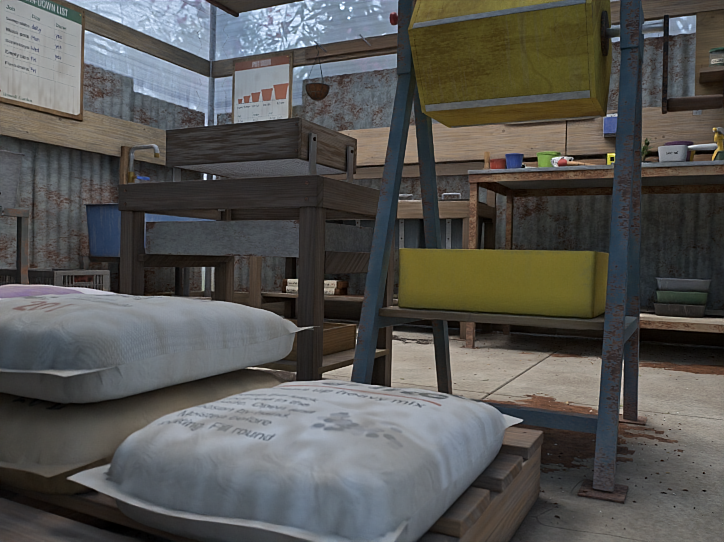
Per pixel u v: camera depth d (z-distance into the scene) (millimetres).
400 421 768
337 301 4420
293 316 4421
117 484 703
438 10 1462
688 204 3441
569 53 1354
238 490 632
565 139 3624
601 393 1212
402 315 1459
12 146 3487
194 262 2201
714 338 3381
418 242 3629
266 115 4537
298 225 1700
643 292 3541
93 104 3958
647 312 2980
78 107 3737
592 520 1048
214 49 4840
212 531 644
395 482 623
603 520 1049
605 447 1183
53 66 3578
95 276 3409
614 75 3606
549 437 1536
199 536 660
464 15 1416
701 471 1307
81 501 787
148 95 4341
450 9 1447
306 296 1639
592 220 3667
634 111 1336
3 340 808
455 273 1442
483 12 1399
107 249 3630
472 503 797
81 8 3741
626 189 1298
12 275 3212
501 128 3789
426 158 1750
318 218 1635
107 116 3941
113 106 4098
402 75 1621
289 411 770
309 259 1633
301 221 1643
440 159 3964
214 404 807
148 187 1875
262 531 613
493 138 3811
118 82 4112
